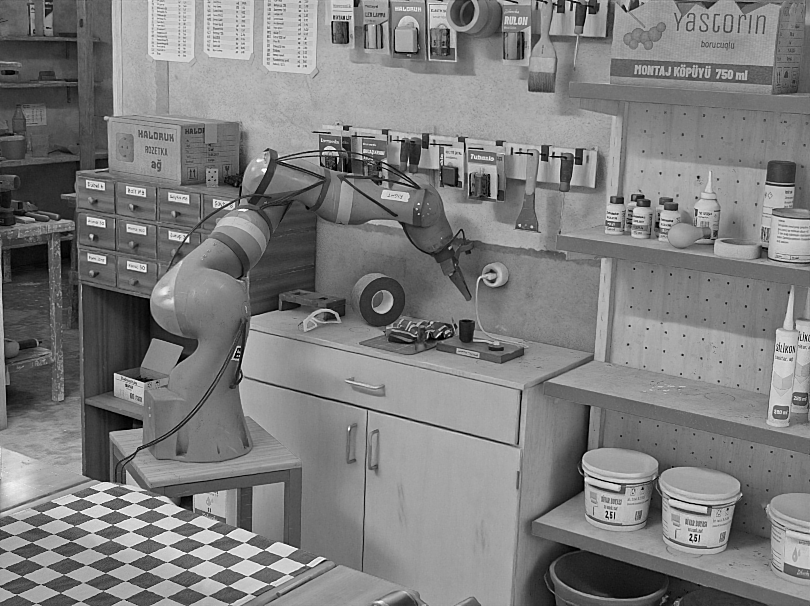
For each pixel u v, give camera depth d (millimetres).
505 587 3126
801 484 3003
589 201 3244
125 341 4192
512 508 3075
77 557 1855
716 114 2975
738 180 3005
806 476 2992
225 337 2909
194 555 1878
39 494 2093
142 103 4133
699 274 3066
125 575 1802
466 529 3167
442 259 3296
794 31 2726
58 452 4931
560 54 3224
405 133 3495
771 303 2973
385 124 3579
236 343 2893
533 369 3125
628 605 2974
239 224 3058
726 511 2912
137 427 4070
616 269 3194
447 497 3185
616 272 3195
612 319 3223
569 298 3325
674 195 3070
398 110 3545
